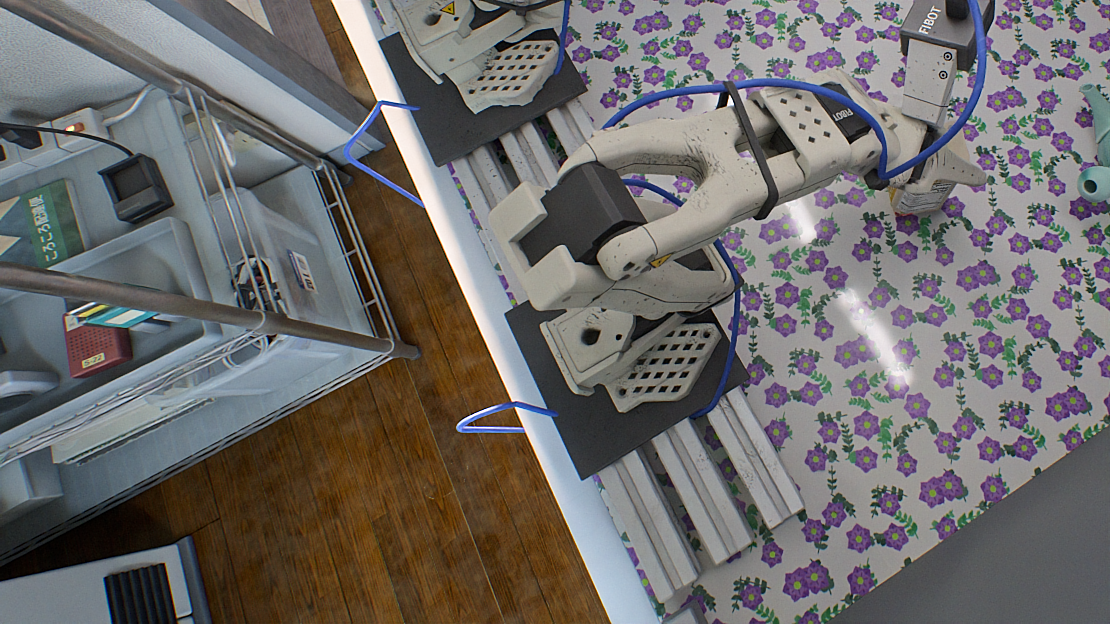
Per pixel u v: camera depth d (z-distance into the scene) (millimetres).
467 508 1256
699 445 478
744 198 299
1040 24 626
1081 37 621
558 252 267
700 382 486
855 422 512
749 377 488
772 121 332
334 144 1418
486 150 552
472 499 1261
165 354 931
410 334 1360
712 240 300
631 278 302
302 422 1306
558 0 522
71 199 996
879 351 529
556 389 484
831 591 475
